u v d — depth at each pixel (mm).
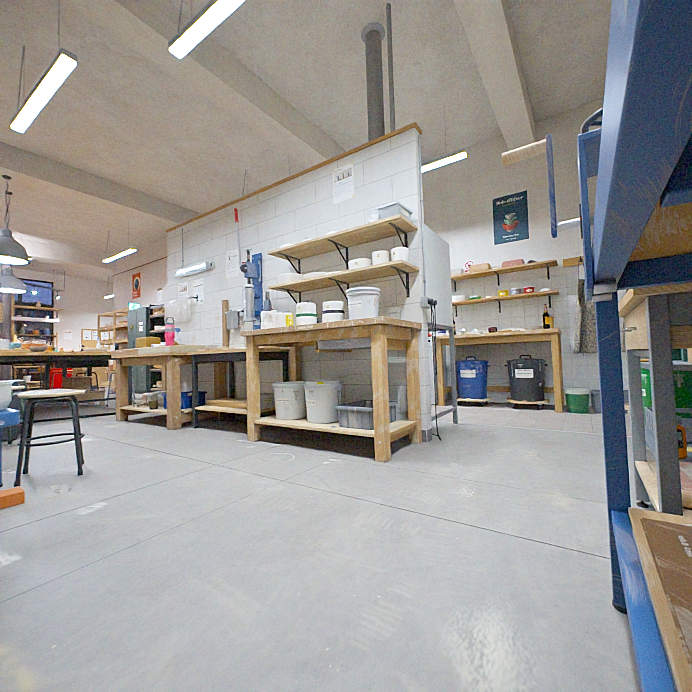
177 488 1712
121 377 3825
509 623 792
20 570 1058
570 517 1289
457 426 2991
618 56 216
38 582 996
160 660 721
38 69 3257
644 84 193
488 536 1172
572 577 946
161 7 2630
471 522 1273
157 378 7276
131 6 2448
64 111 3802
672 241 674
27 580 1007
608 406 833
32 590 961
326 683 659
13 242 4384
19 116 2921
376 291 2214
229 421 3593
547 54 3263
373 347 2075
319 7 2763
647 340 925
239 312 3573
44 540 1237
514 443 2370
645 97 203
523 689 635
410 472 1843
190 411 3364
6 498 1538
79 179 4931
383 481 1721
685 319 859
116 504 1538
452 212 4769
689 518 742
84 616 855
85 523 1361
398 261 2287
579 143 726
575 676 658
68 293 10671
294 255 3052
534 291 4189
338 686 652
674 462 860
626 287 822
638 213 376
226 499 1556
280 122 3650
